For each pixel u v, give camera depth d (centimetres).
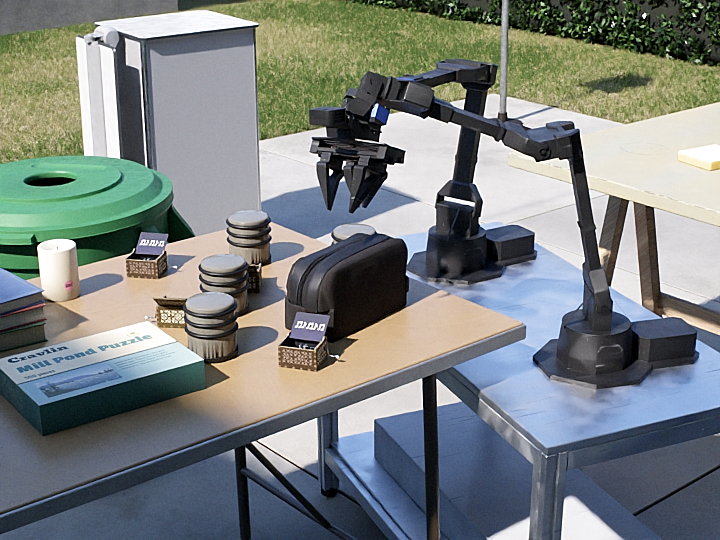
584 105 694.3
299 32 909.0
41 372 185.3
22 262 276.5
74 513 295.6
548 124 211.2
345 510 297.0
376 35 898.9
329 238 483.6
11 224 274.9
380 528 269.6
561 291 256.8
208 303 198.4
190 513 295.9
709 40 799.1
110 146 427.2
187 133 430.2
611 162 305.0
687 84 739.1
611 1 852.8
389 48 858.0
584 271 218.1
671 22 819.1
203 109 430.8
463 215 263.6
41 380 182.7
